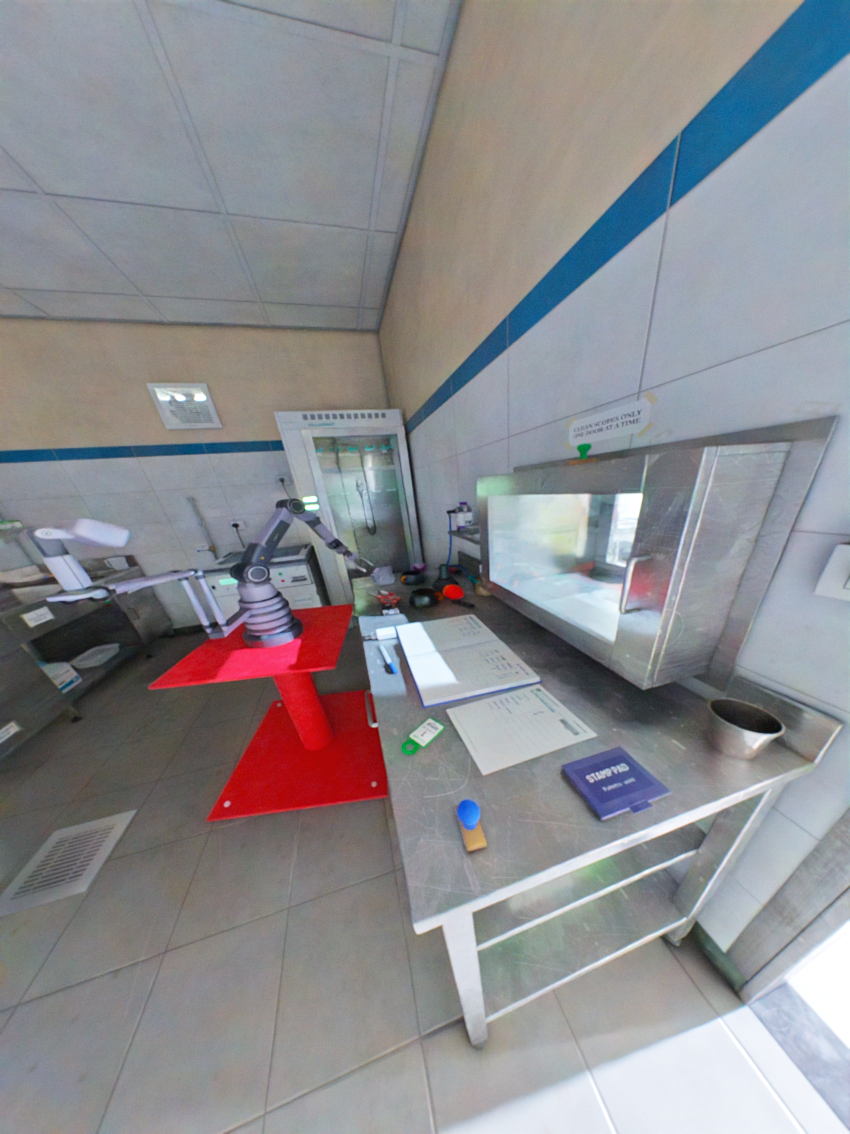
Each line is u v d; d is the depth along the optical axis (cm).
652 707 54.2
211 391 207.7
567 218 60.0
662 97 42.3
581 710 54.8
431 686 63.1
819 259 32.8
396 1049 60.4
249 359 206.3
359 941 75.4
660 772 42.4
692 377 46.1
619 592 90.4
